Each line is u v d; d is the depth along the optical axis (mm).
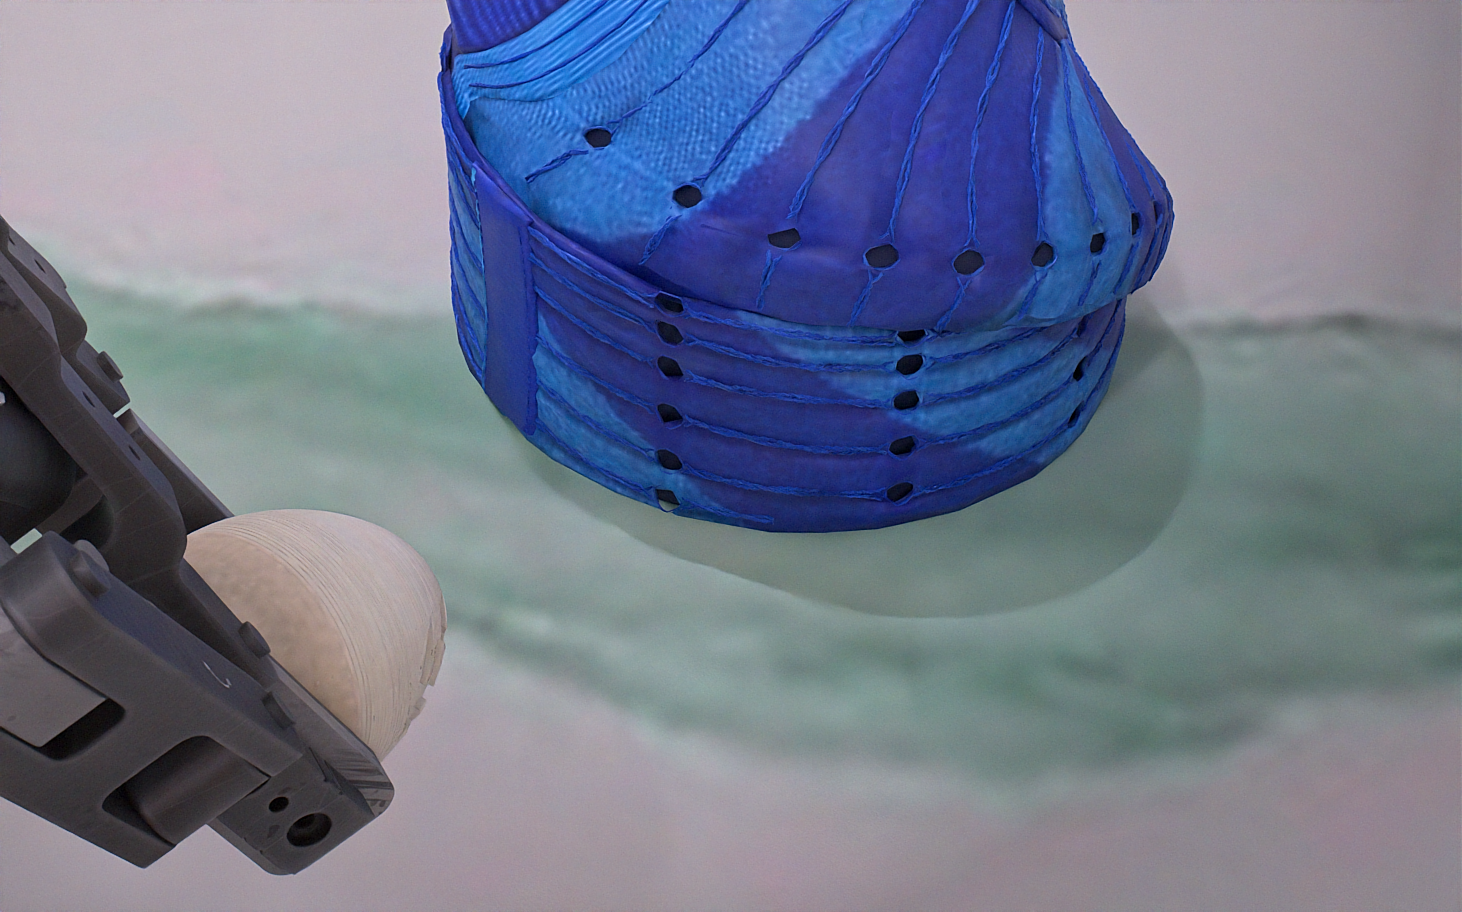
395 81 724
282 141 699
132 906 451
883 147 492
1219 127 667
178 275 643
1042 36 525
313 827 289
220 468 571
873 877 443
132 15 771
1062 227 497
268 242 654
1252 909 422
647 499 548
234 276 641
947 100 497
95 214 672
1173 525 524
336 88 723
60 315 301
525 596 524
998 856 444
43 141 708
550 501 552
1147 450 548
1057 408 537
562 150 537
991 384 516
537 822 465
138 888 455
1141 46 709
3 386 257
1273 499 527
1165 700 476
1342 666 477
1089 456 548
